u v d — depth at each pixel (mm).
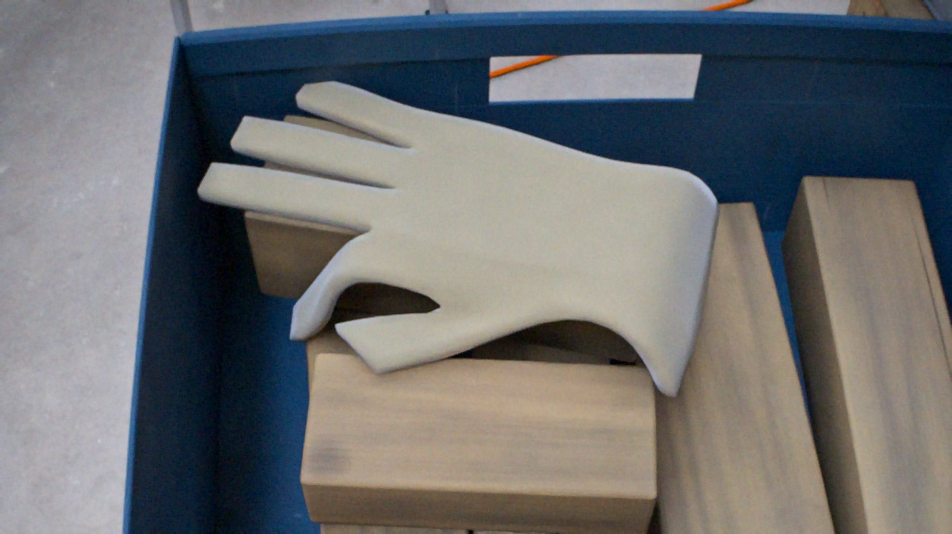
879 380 674
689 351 618
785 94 688
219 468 715
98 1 1859
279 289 675
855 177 757
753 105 696
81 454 1502
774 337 713
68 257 1631
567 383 613
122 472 1494
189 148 649
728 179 754
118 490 1483
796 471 676
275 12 1846
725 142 723
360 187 621
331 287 619
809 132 718
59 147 1718
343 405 604
